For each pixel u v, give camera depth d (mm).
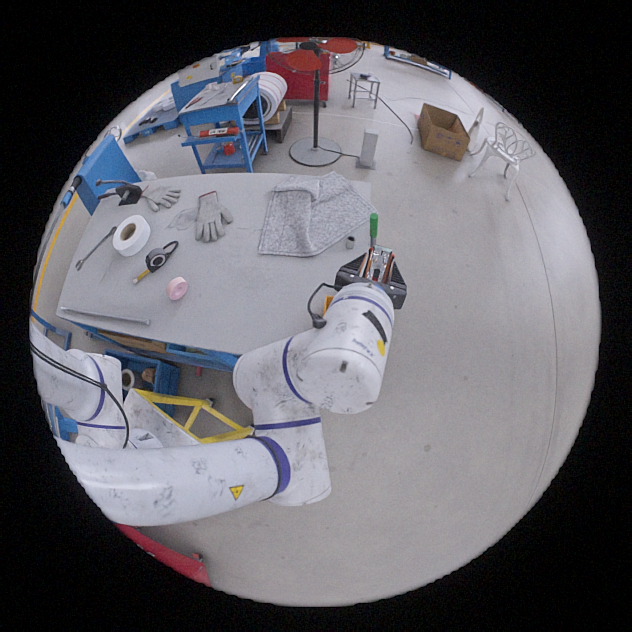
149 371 1452
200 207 907
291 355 358
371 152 1869
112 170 1155
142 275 830
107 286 830
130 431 639
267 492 290
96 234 906
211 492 224
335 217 902
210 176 973
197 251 866
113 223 919
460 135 1824
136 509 150
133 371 1430
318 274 843
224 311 806
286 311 808
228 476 249
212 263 853
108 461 161
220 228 872
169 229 896
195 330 787
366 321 346
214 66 1466
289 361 358
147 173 1604
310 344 344
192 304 811
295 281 836
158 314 801
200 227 874
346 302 377
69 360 344
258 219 903
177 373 1508
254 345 778
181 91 1771
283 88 1757
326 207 915
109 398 480
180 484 202
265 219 897
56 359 283
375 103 2283
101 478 138
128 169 1320
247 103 1341
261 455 303
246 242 875
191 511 200
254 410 390
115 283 833
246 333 787
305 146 2069
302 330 792
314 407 393
